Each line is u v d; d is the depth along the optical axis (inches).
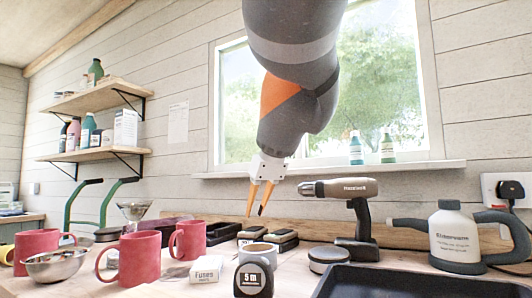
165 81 49.42
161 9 52.49
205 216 39.99
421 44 28.05
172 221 36.60
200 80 44.57
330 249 21.21
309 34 10.71
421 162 24.52
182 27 48.45
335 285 17.42
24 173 80.86
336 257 19.56
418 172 26.90
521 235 18.16
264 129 19.40
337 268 18.43
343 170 28.13
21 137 83.74
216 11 44.28
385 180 28.42
